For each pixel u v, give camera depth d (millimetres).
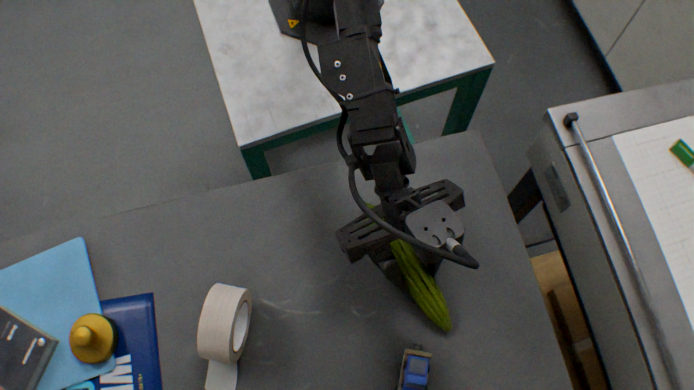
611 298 635
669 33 1360
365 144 519
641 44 1500
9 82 1817
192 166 1665
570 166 675
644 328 583
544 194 774
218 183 1641
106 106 1761
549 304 1260
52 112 1758
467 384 603
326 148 1683
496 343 621
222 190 704
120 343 624
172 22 1900
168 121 1732
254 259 667
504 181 1632
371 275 657
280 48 900
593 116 697
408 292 648
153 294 649
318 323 634
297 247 672
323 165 716
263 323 635
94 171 1664
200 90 1777
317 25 908
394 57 890
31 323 627
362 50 505
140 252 671
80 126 1732
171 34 1877
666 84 719
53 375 603
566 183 697
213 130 1715
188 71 1809
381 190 551
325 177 709
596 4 1677
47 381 600
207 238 678
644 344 576
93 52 1856
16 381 576
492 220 683
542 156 752
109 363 610
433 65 883
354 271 659
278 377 610
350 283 653
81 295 644
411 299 644
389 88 507
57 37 1893
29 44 1885
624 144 680
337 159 1668
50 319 631
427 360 576
